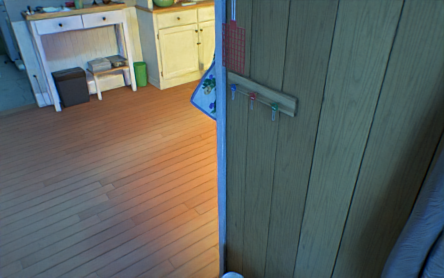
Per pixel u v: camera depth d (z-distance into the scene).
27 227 2.010
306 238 0.982
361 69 0.663
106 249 1.859
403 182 0.671
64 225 2.021
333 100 0.742
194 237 1.927
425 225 0.524
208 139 2.868
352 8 0.637
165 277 1.701
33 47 3.231
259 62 0.896
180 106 3.444
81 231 1.977
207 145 2.785
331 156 0.801
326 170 0.829
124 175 2.443
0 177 2.442
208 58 4.047
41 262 1.789
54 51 3.361
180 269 1.741
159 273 1.721
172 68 3.794
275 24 0.806
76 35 3.425
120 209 2.134
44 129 3.059
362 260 0.831
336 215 0.852
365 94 0.674
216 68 1.038
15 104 3.541
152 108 3.411
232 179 1.218
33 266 1.767
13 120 3.223
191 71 3.962
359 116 0.702
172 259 1.796
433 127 0.589
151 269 1.742
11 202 2.205
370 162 0.718
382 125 0.667
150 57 3.781
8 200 2.223
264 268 1.244
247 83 0.947
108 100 3.597
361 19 0.630
